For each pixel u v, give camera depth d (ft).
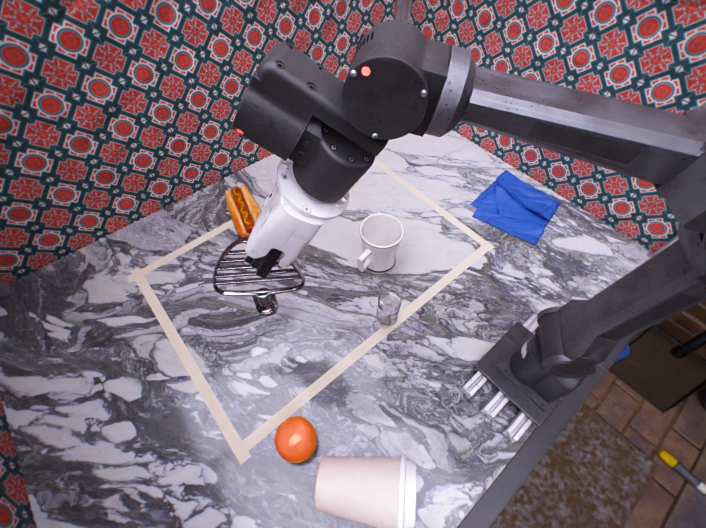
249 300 2.282
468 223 2.674
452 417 1.889
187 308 2.245
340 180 0.947
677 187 0.783
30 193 2.087
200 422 1.864
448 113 0.732
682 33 1.834
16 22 1.620
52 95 1.869
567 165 2.673
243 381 1.988
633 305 1.200
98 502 1.662
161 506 1.655
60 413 1.883
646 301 1.159
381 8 2.891
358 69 0.685
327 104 0.804
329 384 1.982
